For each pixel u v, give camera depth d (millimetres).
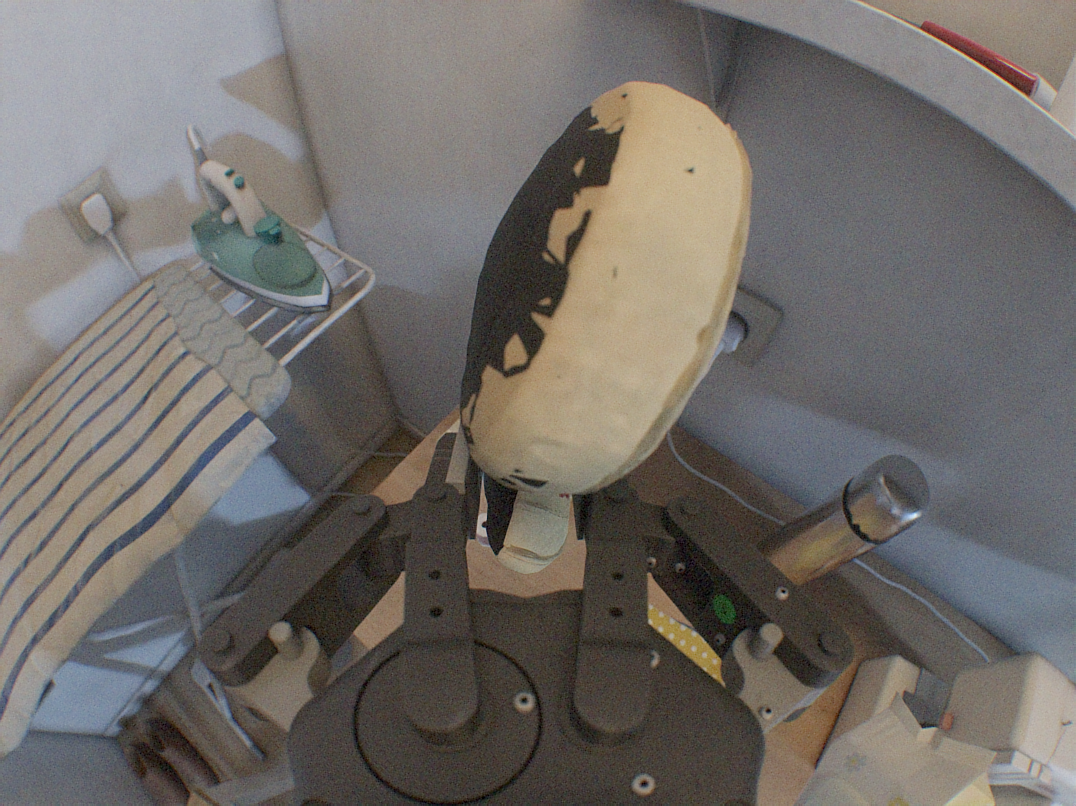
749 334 402
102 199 380
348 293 953
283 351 874
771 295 369
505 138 427
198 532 869
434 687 59
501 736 59
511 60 351
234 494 932
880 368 335
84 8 217
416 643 68
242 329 446
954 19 125
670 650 74
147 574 760
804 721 367
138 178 434
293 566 87
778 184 296
